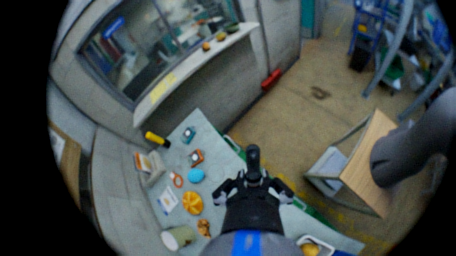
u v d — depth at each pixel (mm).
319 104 1385
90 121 267
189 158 441
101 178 149
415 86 834
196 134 537
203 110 1004
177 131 571
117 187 210
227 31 730
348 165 314
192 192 344
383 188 188
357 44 1259
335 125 1173
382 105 1076
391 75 1007
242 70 1126
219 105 1126
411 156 101
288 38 1427
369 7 918
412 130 128
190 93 828
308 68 1790
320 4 1642
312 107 1386
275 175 1035
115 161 310
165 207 311
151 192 361
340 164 739
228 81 1064
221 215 298
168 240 154
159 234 189
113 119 410
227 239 51
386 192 169
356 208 298
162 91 548
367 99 1205
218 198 140
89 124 255
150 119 646
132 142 564
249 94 1407
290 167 1050
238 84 1182
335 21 2779
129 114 504
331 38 2209
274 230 68
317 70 1724
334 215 607
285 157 1125
